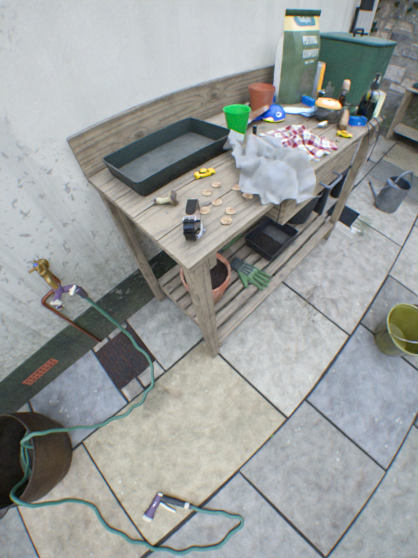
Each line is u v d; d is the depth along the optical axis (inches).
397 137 91.27
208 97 29.42
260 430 37.76
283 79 30.77
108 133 23.89
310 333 46.65
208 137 27.81
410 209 63.58
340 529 26.97
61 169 23.54
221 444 37.09
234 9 22.78
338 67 34.16
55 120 19.73
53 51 15.56
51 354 40.50
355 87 34.69
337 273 53.57
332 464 32.81
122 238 37.38
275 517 29.46
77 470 35.40
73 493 33.10
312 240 51.36
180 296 46.81
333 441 34.89
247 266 48.38
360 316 47.07
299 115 31.21
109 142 24.72
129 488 33.64
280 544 27.05
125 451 37.31
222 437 37.76
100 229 33.09
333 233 60.45
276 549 26.69
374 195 59.17
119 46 18.77
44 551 27.47
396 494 28.18
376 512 27.34
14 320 30.33
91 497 32.78
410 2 56.34
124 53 19.56
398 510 26.78
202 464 35.42
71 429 34.88
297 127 26.52
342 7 33.18
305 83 31.72
